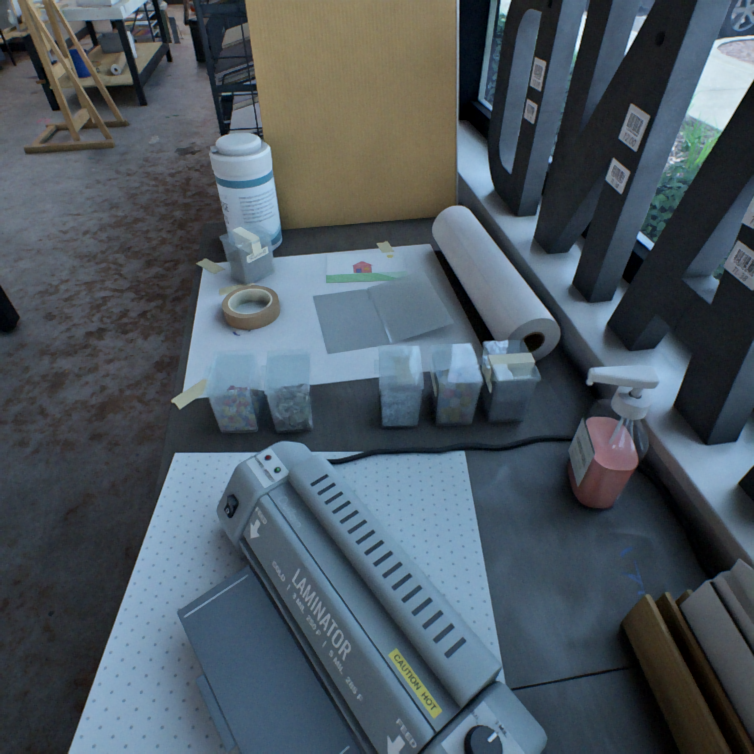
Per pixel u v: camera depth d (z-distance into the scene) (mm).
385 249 974
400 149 1012
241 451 616
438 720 335
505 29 923
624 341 683
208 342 770
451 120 1005
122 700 420
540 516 545
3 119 4450
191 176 3445
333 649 388
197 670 436
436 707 340
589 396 678
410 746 335
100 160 3687
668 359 664
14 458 1678
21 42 6591
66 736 1110
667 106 571
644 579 493
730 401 524
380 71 955
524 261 857
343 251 972
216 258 958
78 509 1532
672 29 537
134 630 461
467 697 332
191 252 2678
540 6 797
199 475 586
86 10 4152
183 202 3139
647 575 496
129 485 1594
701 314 542
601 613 470
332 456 605
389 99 975
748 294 481
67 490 1583
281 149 981
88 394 1897
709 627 383
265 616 430
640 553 513
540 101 833
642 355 670
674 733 396
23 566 1400
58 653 1234
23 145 3945
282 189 1008
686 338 568
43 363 2031
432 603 376
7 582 1367
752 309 479
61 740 1105
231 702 384
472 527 533
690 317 559
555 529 534
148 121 4360
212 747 396
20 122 4381
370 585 395
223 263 943
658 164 619
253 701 384
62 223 2945
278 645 413
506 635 457
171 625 464
